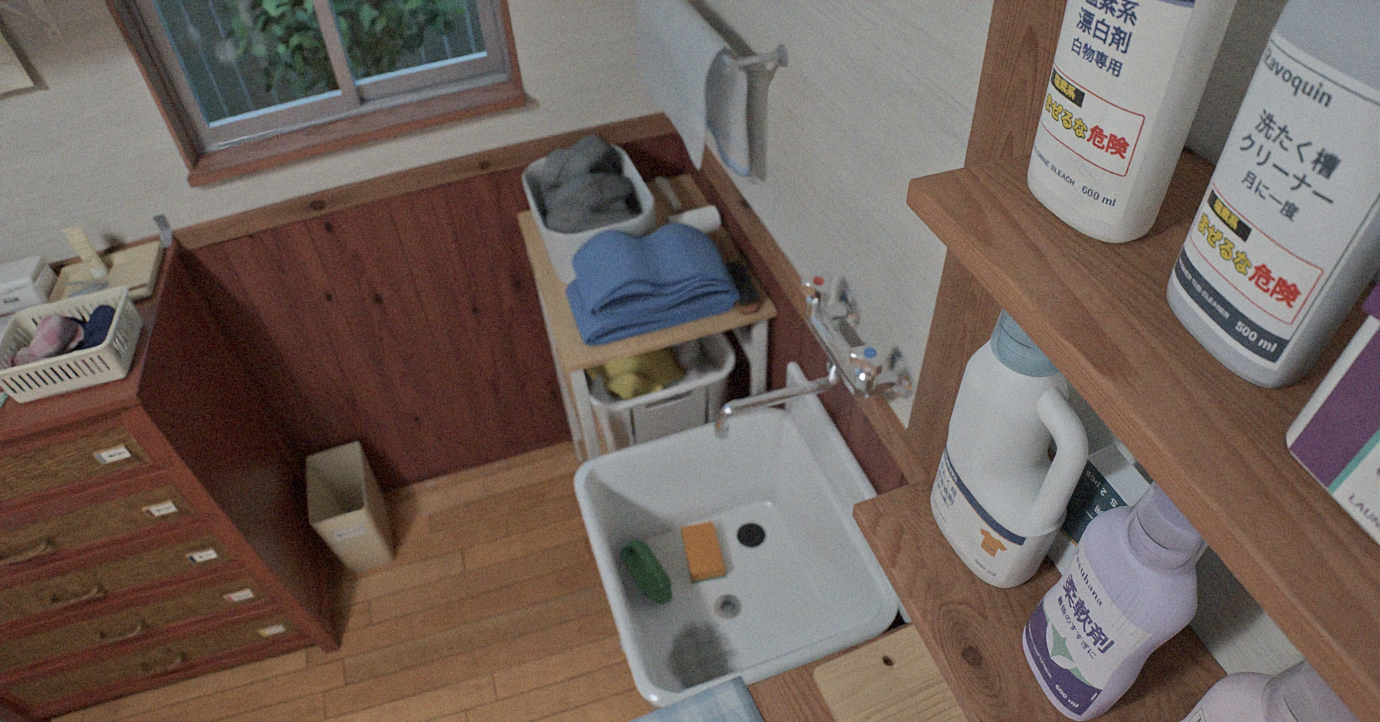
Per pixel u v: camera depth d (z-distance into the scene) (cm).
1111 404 35.0
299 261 165.6
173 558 149.3
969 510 63.0
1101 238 42.3
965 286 82.0
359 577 201.6
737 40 130.1
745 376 179.3
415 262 176.7
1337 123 26.6
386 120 152.7
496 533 211.4
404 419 206.6
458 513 216.3
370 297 178.4
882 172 95.3
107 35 123.2
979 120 71.7
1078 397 69.9
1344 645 25.2
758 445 150.3
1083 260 41.7
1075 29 38.2
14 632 145.1
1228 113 46.7
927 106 81.7
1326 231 28.4
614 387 166.7
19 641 149.6
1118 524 47.6
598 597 196.9
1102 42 36.7
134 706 174.0
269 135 151.4
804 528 146.2
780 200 131.4
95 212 141.9
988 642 61.4
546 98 162.8
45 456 122.9
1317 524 28.9
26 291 132.4
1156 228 43.6
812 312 111.5
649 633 140.9
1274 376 33.3
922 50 79.5
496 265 185.1
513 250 184.1
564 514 215.5
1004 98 67.2
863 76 93.1
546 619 192.6
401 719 173.6
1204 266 34.9
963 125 76.4
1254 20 42.9
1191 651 59.2
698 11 145.3
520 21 150.0
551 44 155.3
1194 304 36.1
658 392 155.6
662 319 140.4
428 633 189.9
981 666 60.0
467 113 154.9
